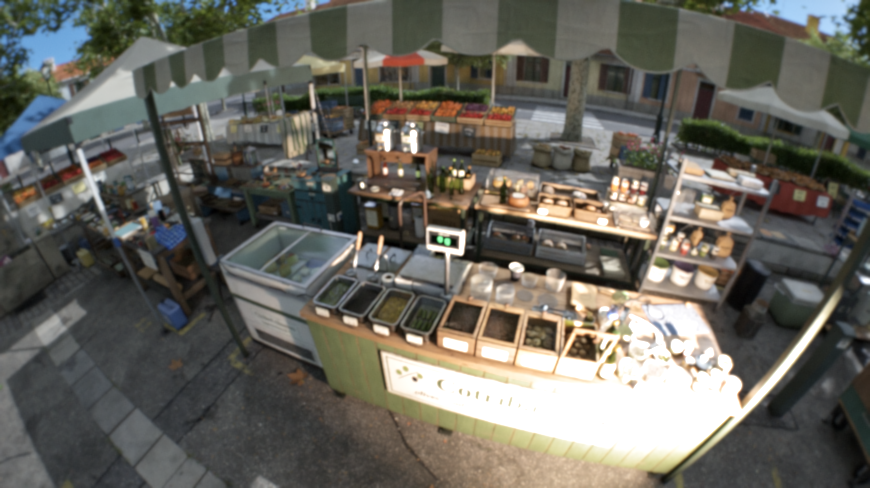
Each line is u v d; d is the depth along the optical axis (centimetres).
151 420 184.2
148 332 261.2
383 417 207.5
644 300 175.7
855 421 117.6
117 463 149.8
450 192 336.1
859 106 42.5
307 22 87.7
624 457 151.5
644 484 152.9
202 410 199.2
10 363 193.8
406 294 179.4
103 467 144.1
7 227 269.2
